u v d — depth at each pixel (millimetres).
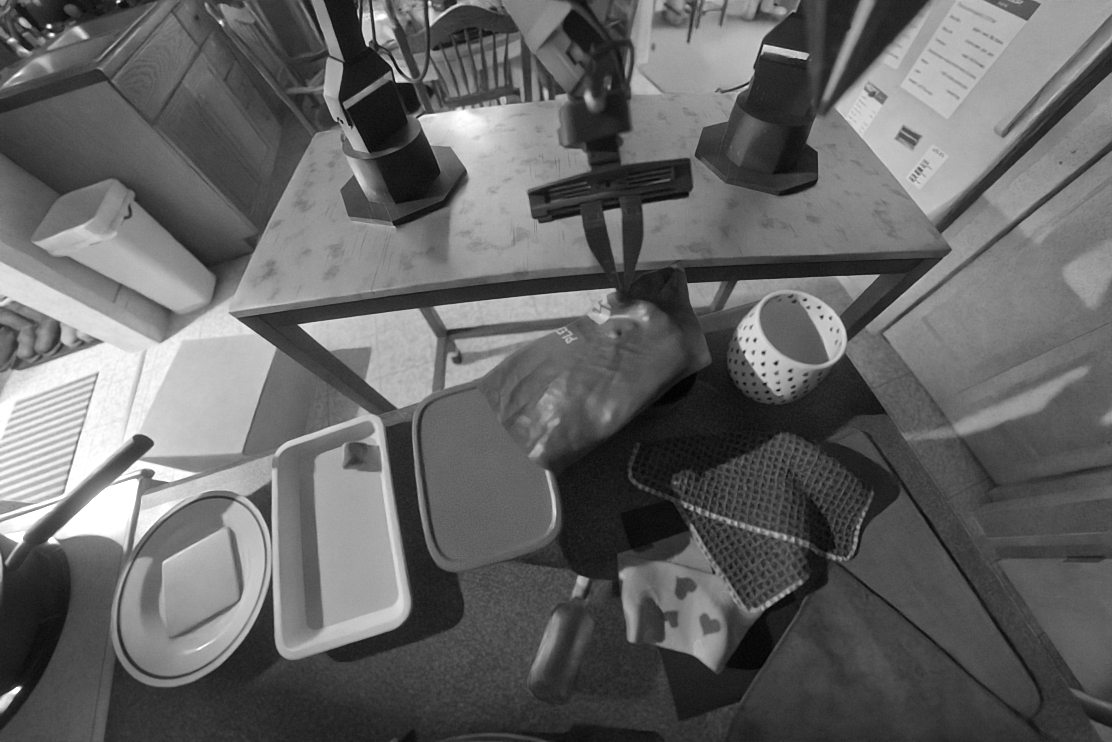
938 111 959
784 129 462
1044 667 272
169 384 1213
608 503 359
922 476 354
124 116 1207
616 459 379
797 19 388
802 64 426
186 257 1623
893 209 496
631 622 296
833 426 383
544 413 322
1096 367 848
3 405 1510
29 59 1202
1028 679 266
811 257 462
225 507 350
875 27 136
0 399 1527
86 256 1283
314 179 580
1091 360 854
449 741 250
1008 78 790
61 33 1342
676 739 270
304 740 274
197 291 1654
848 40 1124
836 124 603
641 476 352
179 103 1420
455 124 632
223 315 1688
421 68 1308
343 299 463
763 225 482
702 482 357
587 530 349
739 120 489
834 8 136
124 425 1429
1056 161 778
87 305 1335
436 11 1222
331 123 1547
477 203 521
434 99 2558
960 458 1235
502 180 544
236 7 2058
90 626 314
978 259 1045
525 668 298
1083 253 813
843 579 310
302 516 357
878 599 301
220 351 1269
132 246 1343
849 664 284
